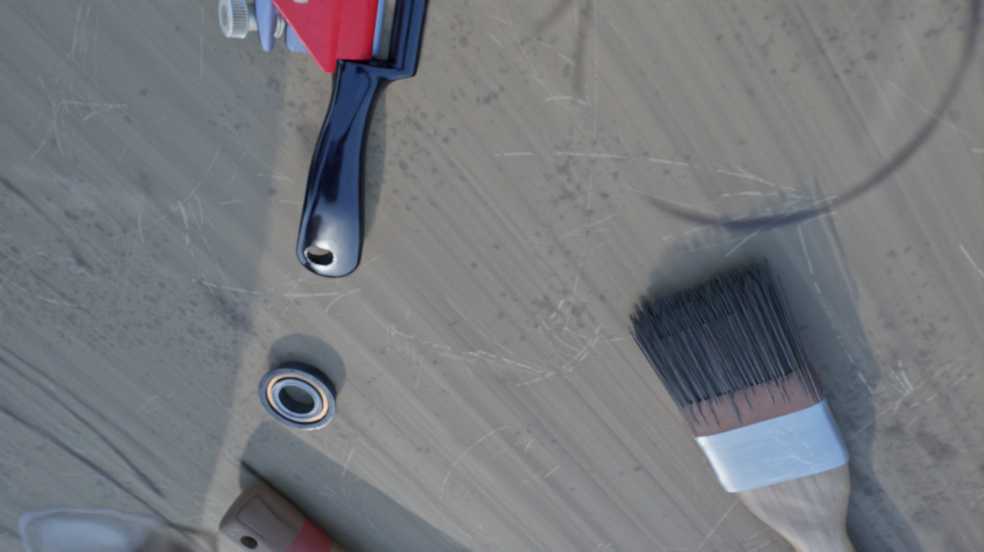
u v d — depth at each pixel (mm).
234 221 250
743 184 214
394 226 241
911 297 226
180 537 362
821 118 200
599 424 276
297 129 226
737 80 198
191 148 236
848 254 221
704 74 198
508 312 253
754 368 231
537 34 199
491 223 234
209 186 243
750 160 209
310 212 224
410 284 253
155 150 239
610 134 212
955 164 201
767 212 218
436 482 309
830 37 188
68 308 285
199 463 327
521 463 294
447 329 262
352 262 240
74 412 320
